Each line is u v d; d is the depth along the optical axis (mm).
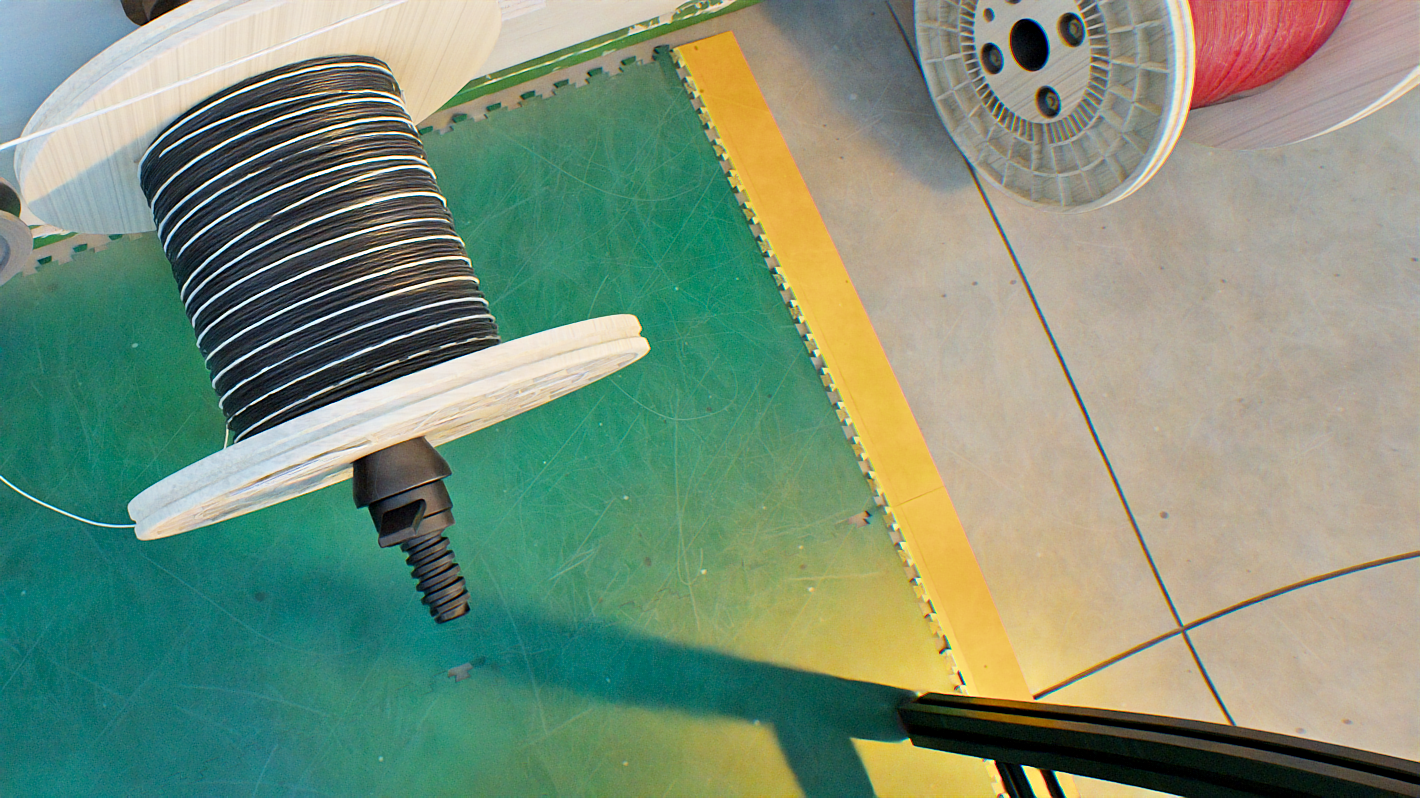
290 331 832
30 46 1015
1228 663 1394
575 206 1506
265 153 846
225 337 867
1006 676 1388
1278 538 1427
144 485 1426
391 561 1409
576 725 1372
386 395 715
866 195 1518
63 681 1377
